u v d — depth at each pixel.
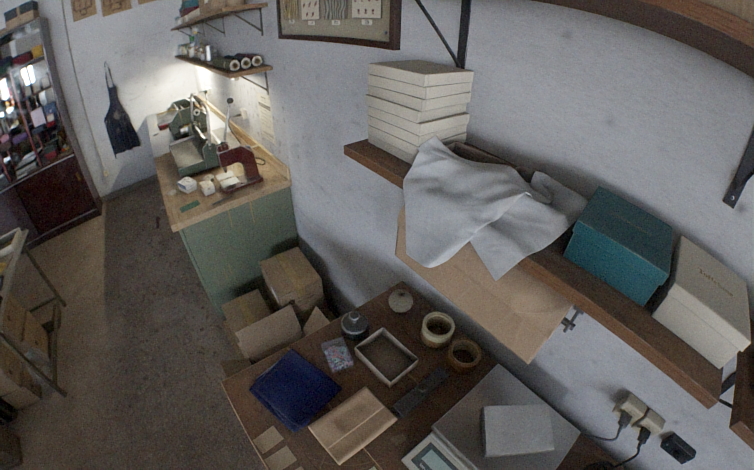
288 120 1.465
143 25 2.482
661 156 0.365
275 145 1.729
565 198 0.467
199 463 1.220
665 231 0.344
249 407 0.755
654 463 0.462
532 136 0.566
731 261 0.291
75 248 2.473
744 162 0.237
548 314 0.536
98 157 2.874
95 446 1.136
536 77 0.504
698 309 0.241
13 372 1.082
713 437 0.318
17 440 0.922
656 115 0.348
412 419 0.743
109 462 1.090
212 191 1.607
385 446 0.686
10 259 1.251
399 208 1.027
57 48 1.943
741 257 0.273
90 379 1.466
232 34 1.697
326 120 1.182
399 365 0.873
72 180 2.537
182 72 3.079
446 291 0.761
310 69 1.130
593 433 0.637
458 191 0.505
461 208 0.482
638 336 0.286
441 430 0.622
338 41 0.894
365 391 0.783
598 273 0.364
